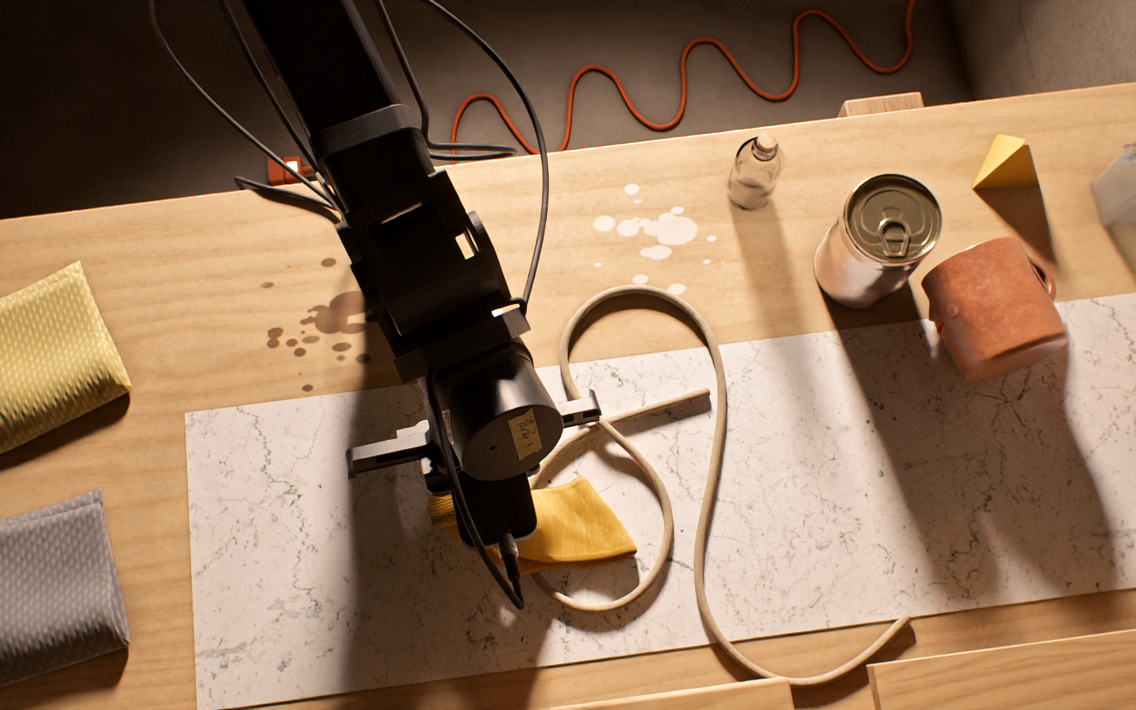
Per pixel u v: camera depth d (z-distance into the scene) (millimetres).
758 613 871
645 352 928
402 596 877
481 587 878
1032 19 1563
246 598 878
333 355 930
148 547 890
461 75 1818
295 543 889
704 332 925
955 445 904
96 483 904
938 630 868
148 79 1822
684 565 881
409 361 620
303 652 867
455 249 592
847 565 880
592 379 921
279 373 926
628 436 908
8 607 864
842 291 911
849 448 904
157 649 870
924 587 875
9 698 861
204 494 899
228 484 901
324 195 897
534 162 973
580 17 1844
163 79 1821
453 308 613
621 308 938
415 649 867
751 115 1795
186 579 883
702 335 931
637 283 943
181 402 920
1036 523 887
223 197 967
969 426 908
